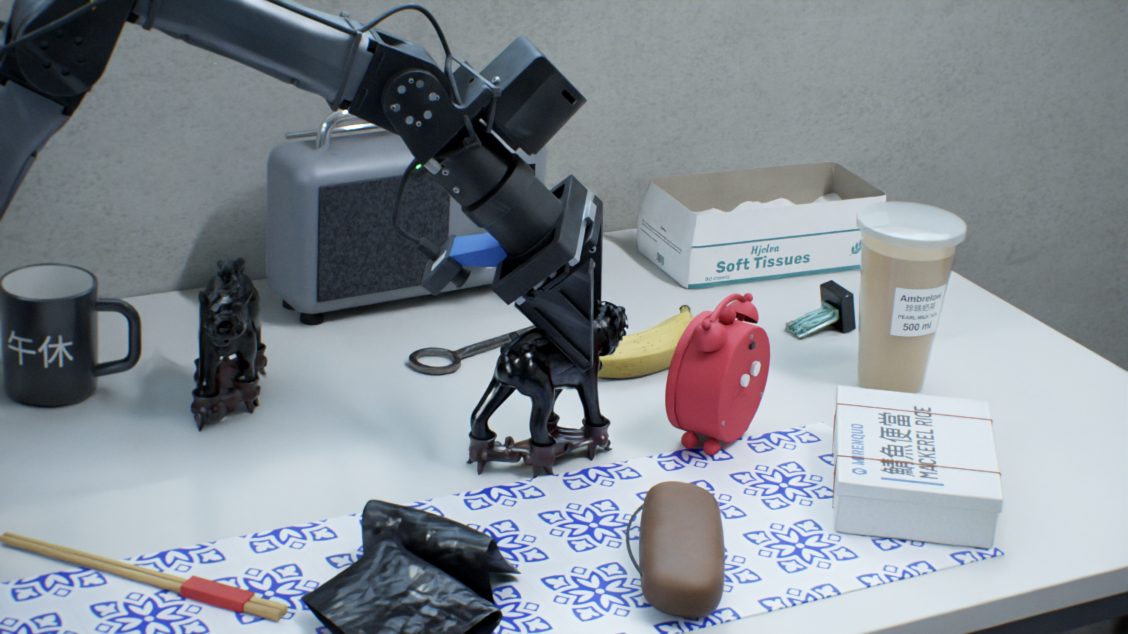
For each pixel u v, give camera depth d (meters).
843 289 1.991
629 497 1.664
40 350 1.716
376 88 1.553
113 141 1.901
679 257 2.072
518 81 1.583
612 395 1.837
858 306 2.060
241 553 1.544
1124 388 1.925
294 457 1.691
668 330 1.885
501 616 1.442
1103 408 1.882
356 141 1.925
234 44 1.512
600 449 1.741
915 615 1.532
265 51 1.520
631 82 2.151
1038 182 2.483
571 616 1.495
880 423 1.711
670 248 2.087
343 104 1.553
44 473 1.638
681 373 1.712
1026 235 2.506
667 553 1.503
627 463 1.717
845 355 1.950
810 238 2.107
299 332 1.913
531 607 1.502
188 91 1.918
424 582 1.453
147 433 1.711
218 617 1.462
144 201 1.937
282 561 1.537
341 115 1.893
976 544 1.624
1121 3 2.442
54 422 1.718
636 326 1.978
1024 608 1.582
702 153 2.228
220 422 1.738
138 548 1.543
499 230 1.628
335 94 1.545
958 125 2.389
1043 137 2.460
